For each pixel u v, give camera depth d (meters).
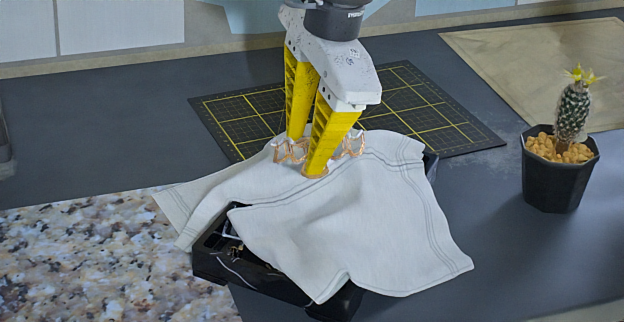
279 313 0.843
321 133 0.844
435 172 1.015
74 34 1.212
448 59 1.294
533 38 1.359
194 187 1.004
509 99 1.198
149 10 1.230
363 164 0.924
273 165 0.949
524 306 0.861
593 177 1.050
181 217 0.956
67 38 1.211
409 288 0.872
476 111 1.171
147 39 1.246
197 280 0.876
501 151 1.092
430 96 1.195
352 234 0.887
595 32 1.385
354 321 0.837
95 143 1.079
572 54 1.318
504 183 1.034
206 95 1.179
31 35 1.194
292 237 0.885
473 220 0.973
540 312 0.855
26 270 0.881
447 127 1.130
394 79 1.232
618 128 1.144
